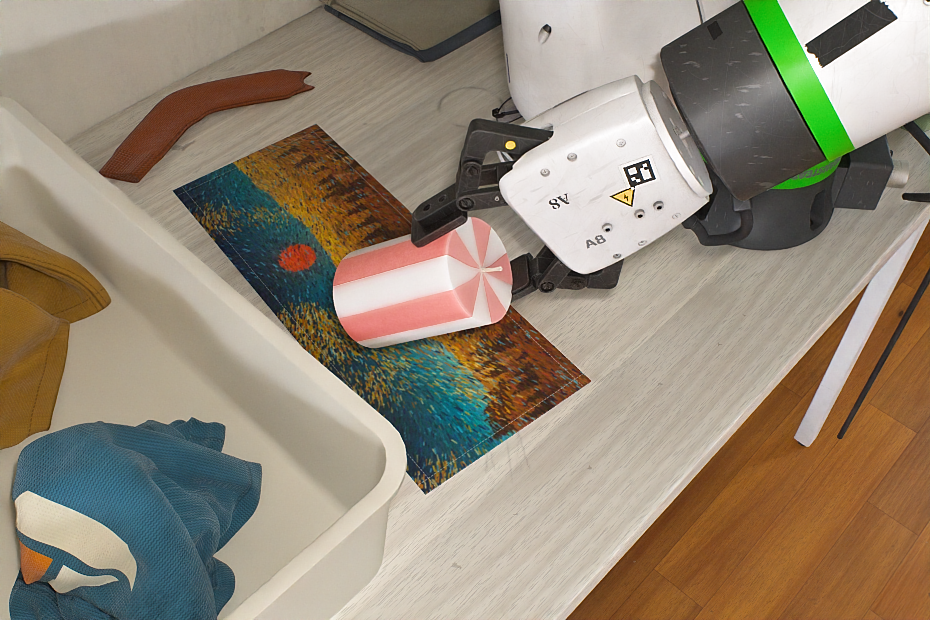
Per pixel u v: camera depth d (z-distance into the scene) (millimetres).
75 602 573
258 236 835
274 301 783
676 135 510
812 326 757
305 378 578
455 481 668
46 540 538
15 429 683
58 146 726
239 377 671
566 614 618
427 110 956
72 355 746
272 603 477
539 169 514
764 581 1442
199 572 560
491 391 718
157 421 679
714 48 470
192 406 711
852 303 1817
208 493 625
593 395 716
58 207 793
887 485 1549
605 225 539
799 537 1490
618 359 739
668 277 796
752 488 1551
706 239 580
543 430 696
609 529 641
